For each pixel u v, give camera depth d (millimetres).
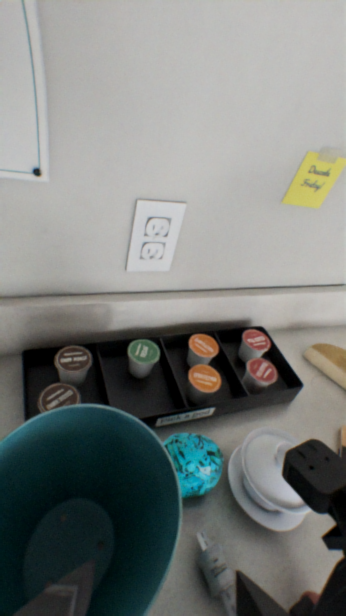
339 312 760
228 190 492
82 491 416
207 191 482
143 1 336
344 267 697
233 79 398
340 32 409
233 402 531
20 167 383
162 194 464
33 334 528
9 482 361
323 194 551
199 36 363
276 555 429
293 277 669
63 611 102
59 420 375
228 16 362
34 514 389
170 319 603
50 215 436
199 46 368
